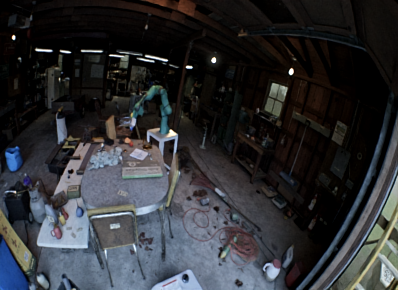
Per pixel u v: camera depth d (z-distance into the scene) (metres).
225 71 5.719
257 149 3.557
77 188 1.096
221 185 3.240
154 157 1.721
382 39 0.317
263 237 2.292
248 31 1.735
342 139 2.195
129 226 0.952
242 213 2.671
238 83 4.991
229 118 4.830
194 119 6.730
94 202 0.863
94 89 4.447
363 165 1.809
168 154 3.612
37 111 2.325
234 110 4.794
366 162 1.762
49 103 3.097
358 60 1.320
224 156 4.597
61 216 0.759
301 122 3.125
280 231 2.514
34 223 0.759
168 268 1.439
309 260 2.019
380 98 1.403
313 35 1.020
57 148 1.695
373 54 0.505
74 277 0.791
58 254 0.812
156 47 6.064
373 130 1.649
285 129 3.531
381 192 0.575
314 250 2.240
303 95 3.023
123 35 3.823
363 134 1.850
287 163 3.498
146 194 1.186
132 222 0.951
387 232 0.557
